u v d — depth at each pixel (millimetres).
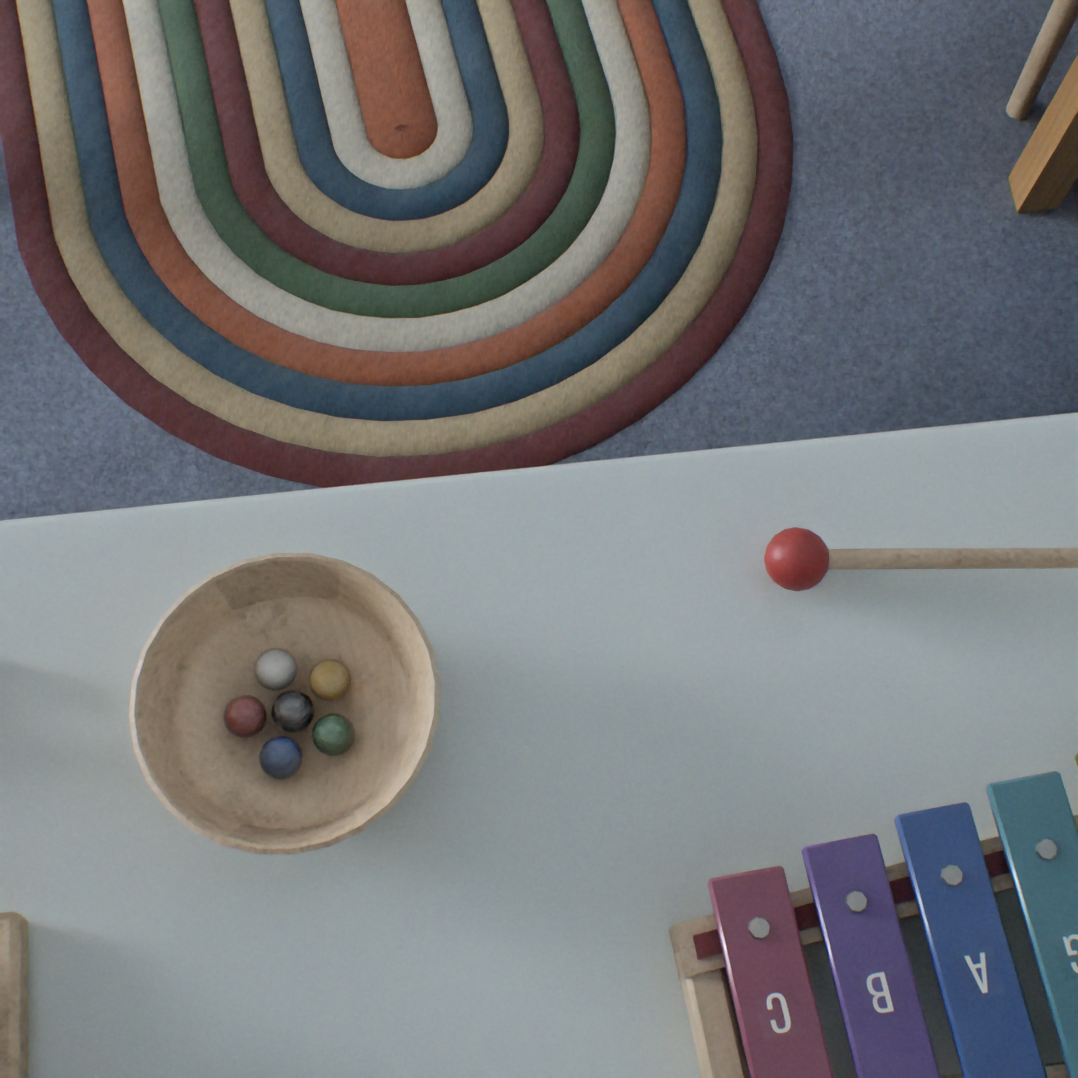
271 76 1675
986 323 1588
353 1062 516
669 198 1628
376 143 1649
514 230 1612
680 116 1667
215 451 1520
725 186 1634
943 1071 518
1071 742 559
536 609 573
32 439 1526
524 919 534
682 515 588
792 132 1665
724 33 1704
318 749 537
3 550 578
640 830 545
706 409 1549
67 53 1681
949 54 1706
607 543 583
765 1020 495
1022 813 520
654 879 539
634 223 1618
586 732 557
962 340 1581
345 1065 516
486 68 1682
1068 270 1612
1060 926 507
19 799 545
